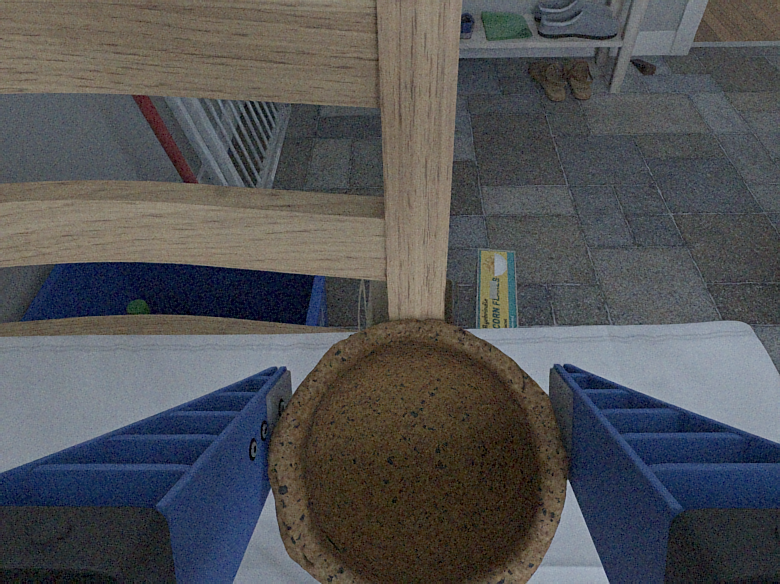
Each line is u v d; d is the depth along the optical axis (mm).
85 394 303
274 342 324
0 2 248
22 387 306
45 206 316
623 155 1693
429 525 143
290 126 1832
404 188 281
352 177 1644
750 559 64
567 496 261
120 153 1112
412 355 142
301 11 236
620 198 1559
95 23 252
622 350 315
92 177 1012
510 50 2103
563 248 1431
